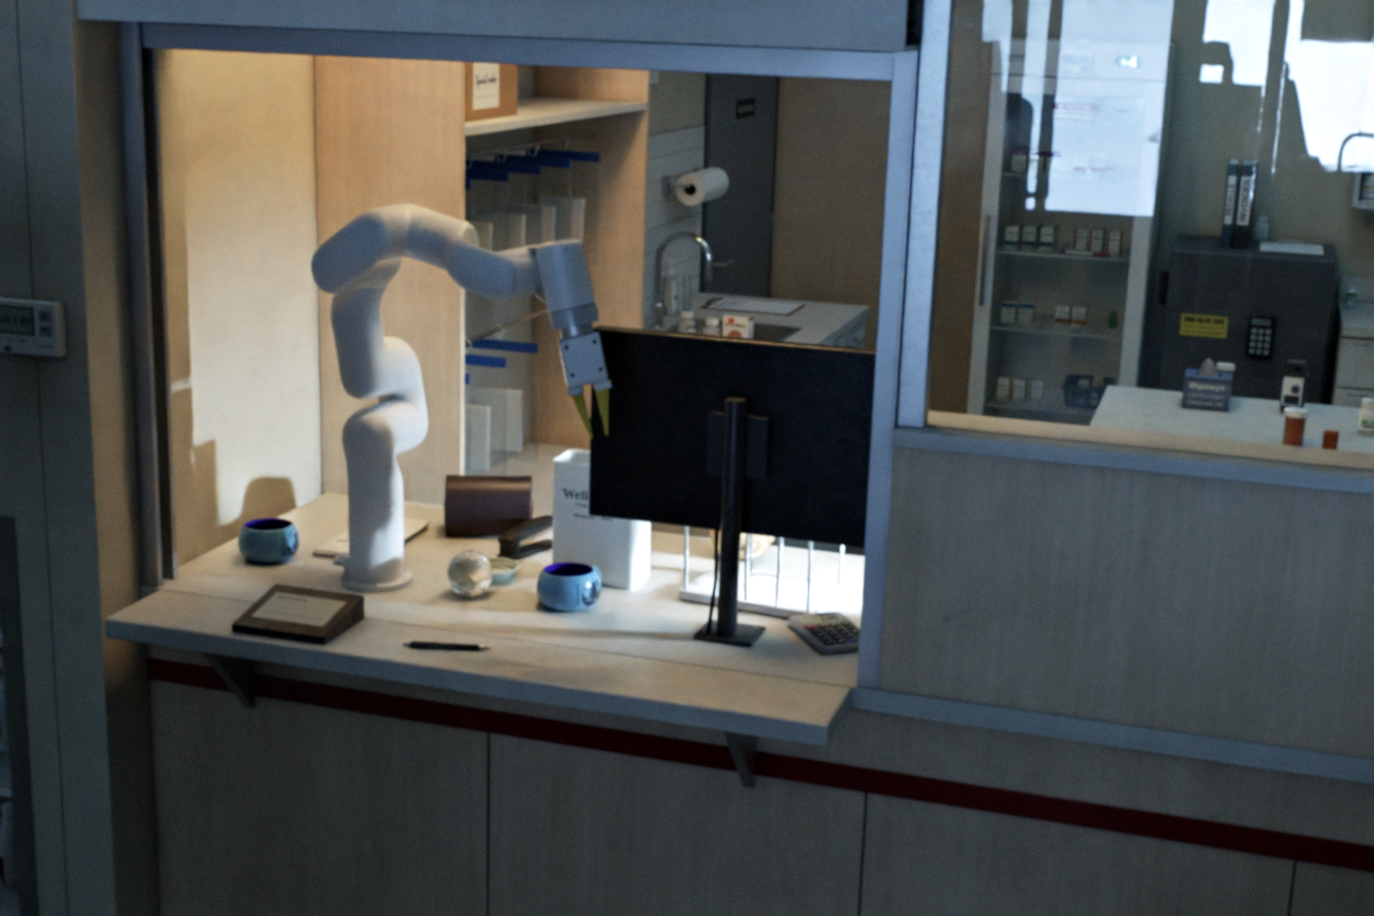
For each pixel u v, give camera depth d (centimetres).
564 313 282.3
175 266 318.0
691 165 630.1
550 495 457.7
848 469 293.4
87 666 311.0
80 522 304.7
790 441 295.3
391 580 321.0
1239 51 677.0
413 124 372.9
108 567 308.3
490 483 351.6
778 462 296.8
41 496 305.9
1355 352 630.0
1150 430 461.3
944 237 725.8
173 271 317.6
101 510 304.6
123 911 323.6
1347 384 633.2
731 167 677.2
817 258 743.4
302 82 373.0
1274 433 462.4
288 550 332.0
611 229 490.0
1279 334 645.3
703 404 298.4
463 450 388.1
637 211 486.7
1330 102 671.6
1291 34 670.3
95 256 295.7
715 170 622.8
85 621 309.0
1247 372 651.5
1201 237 688.6
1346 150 673.6
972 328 730.7
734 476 292.6
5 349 297.7
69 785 318.1
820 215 739.0
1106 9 687.8
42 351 296.3
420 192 375.9
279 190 368.8
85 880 321.9
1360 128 656.2
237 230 355.1
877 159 726.8
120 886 321.9
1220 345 652.2
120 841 320.4
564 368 285.2
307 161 378.3
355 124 376.8
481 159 459.1
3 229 296.1
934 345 737.0
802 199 739.7
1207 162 689.3
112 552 308.9
